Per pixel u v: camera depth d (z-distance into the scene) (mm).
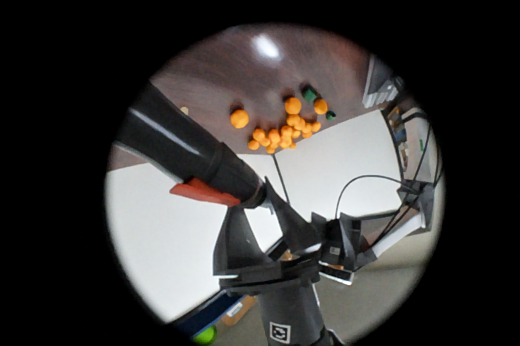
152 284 157
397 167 387
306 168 791
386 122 346
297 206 932
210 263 381
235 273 56
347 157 585
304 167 799
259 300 61
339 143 591
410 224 136
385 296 481
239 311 585
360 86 206
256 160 767
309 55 116
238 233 91
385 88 143
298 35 68
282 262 60
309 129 479
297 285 53
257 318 819
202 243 384
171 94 108
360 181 569
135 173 202
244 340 497
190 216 373
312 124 474
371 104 269
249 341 487
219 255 68
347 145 563
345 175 625
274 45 89
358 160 545
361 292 723
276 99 268
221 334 530
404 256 611
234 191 59
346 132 540
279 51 105
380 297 512
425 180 102
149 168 253
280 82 198
